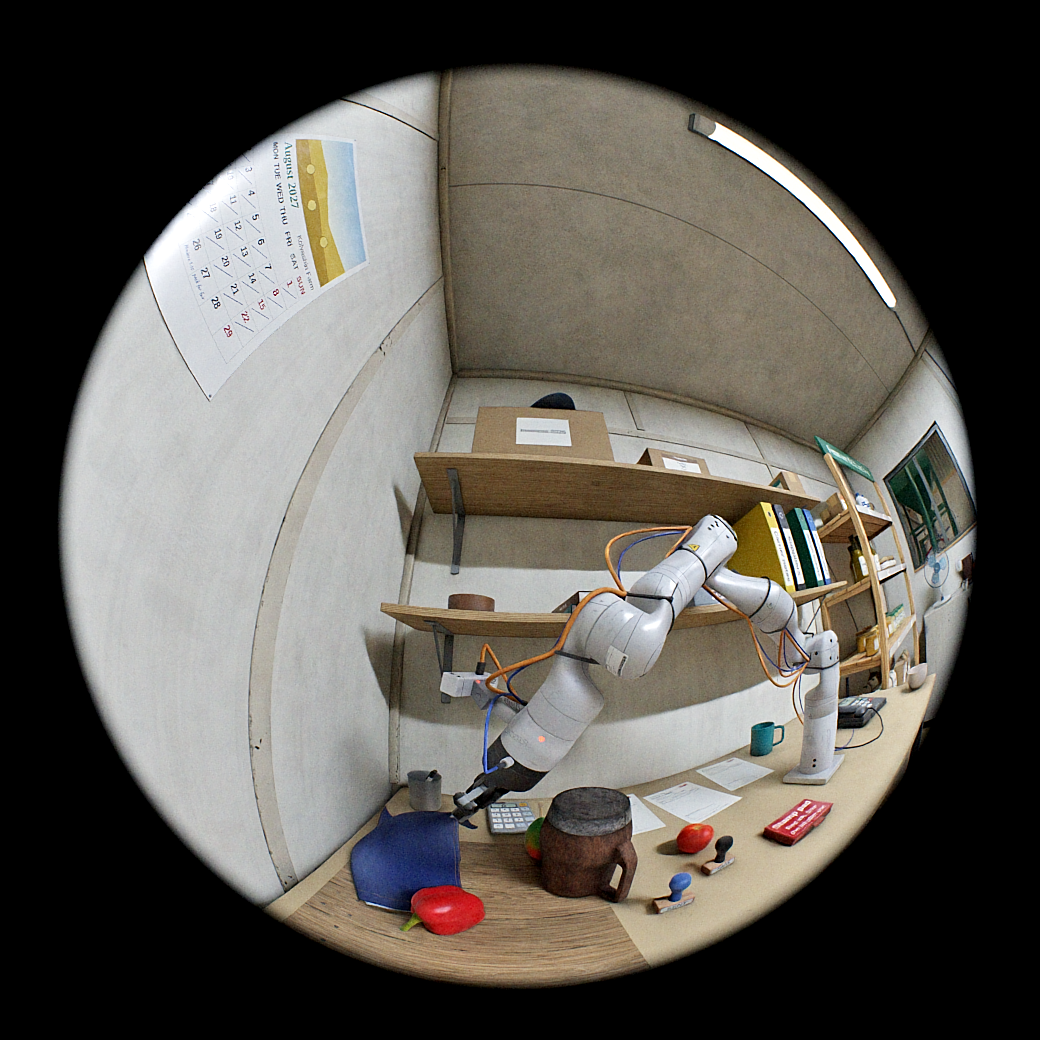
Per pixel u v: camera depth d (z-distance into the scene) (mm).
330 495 401
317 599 363
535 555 842
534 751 229
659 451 765
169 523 109
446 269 748
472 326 1029
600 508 836
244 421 195
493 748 256
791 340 759
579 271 785
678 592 298
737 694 636
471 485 750
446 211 530
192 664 114
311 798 210
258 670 205
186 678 101
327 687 354
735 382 1112
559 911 110
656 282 767
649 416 1182
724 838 141
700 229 491
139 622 62
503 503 826
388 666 629
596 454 695
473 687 314
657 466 734
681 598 299
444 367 1054
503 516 896
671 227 528
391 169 208
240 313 133
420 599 762
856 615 726
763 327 775
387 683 609
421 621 546
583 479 715
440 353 961
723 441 1167
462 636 723
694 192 350
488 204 540
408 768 534
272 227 99
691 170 262
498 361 1198
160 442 88
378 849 188
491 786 225
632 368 1178
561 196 502
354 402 428
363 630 515
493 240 680
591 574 822
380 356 488
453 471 691
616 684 675
